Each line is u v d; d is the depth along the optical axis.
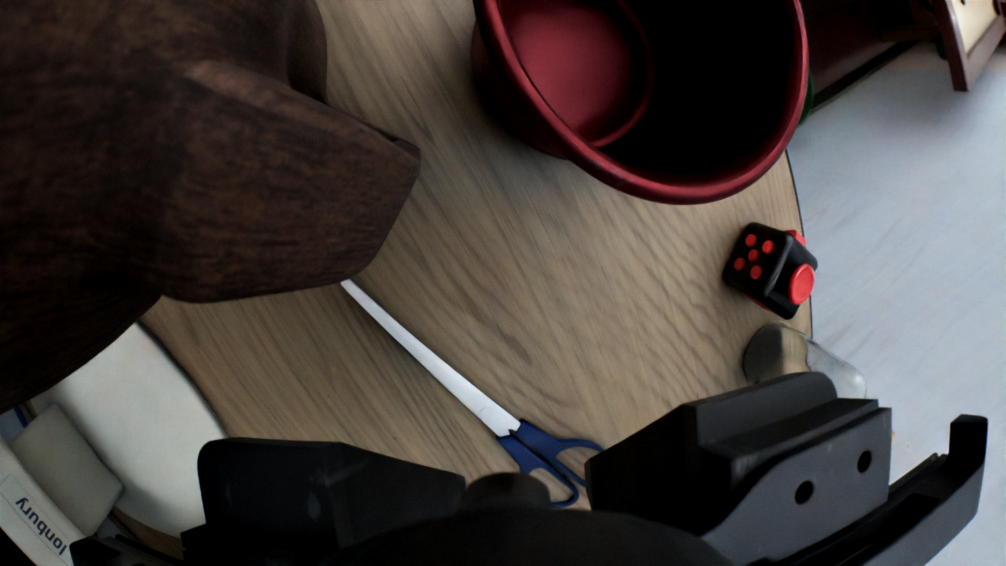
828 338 0.290
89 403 0.157
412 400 0.180
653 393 0.185
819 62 0.793
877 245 0.319
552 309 0.170
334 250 0.057
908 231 0.287
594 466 0.099
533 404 0.183
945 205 0.250
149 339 0.163
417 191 0.155
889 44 0.745
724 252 0.165
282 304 0.166
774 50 0.076
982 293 0.145
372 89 0.144
